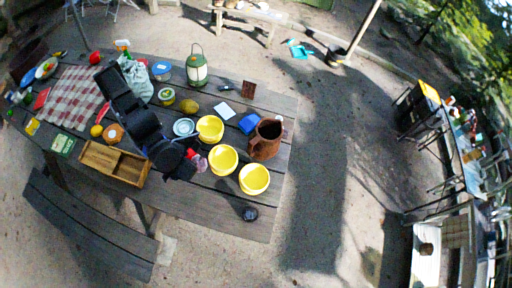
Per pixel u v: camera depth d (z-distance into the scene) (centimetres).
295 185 164.6
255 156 81.8
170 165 41.9
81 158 66.6
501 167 219.5
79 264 99.8
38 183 83.3
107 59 102.6
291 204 156.3
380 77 271.3
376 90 250.9
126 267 78.9
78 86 89.3
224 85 104.2
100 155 70.0
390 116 230.5
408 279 133.3
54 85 86.7
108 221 87.8
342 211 159.6
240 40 248.8
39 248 91.1
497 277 107.0
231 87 101.9
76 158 70.9
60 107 78.6
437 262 126.7
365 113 222.2
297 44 266.5
